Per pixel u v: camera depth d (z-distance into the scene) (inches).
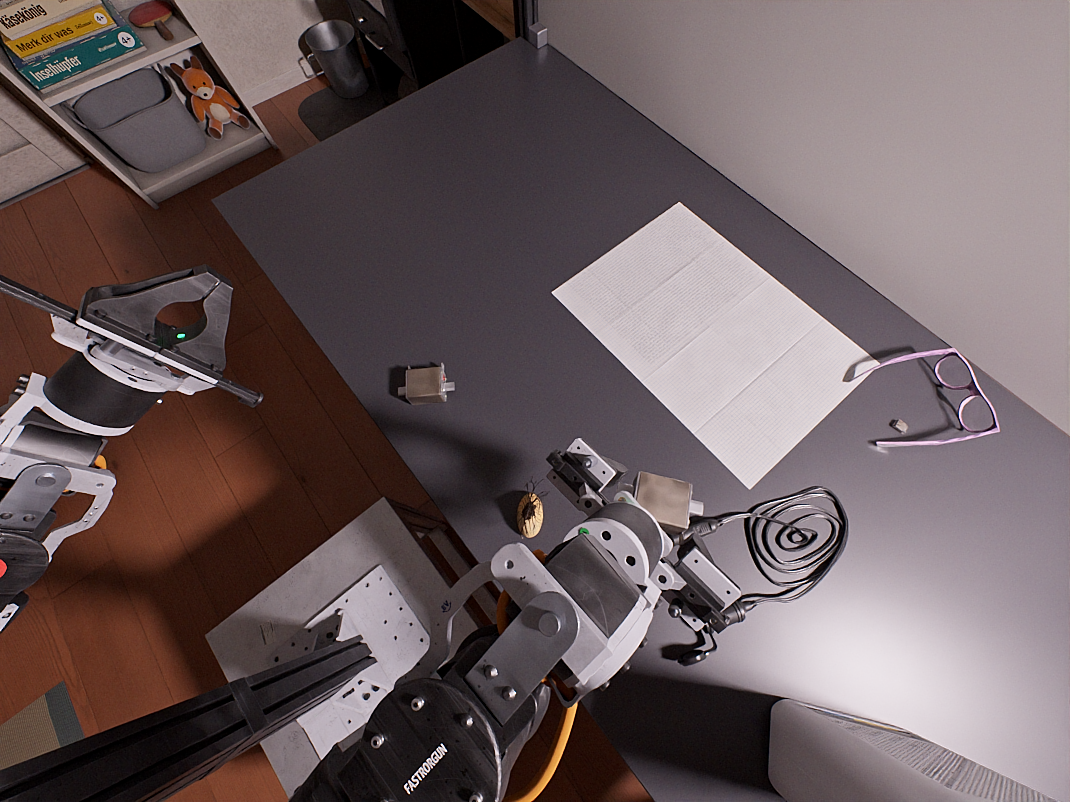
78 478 12.30
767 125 24.53
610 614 7.10
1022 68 15.99
